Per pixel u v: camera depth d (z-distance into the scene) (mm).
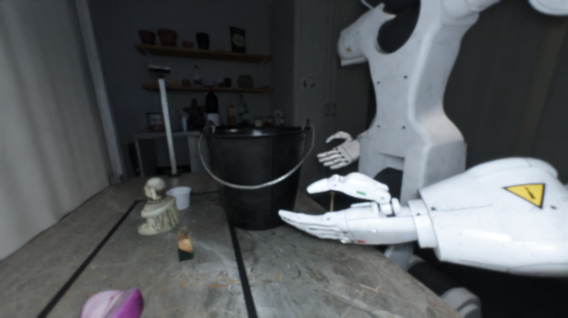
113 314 257
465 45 1470
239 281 371
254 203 500
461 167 449
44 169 573
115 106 1743
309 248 459
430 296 335
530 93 1155
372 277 375
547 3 266
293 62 1621
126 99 1759
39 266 420
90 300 273
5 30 505
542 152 1134
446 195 211
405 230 222
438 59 398
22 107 523
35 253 461
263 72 2110
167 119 980
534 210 171
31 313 319
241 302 329
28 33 569
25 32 559
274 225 539
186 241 422
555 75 1070
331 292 345
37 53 593
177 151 1972
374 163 568
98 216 629
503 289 1156
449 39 386
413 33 392
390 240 250
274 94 2105
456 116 1561
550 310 1034
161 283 370
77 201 700
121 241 499
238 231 532
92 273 398
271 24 1996
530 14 1180
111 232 539
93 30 834
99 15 1587
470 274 1265
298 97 1679
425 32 371
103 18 1598
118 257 441
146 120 1843
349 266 403
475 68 1429
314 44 1628
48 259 440
